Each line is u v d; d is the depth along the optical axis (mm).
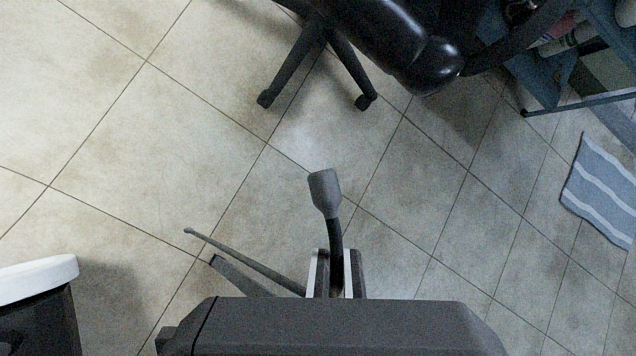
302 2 1157
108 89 1008
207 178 1119
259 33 1203
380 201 1407
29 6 947
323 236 1294
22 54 936
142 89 1045
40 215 940
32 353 763
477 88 1656
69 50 973
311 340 119
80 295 973
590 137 2033
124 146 1022
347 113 1348
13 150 922
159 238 1057
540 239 1831
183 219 1087
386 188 1421
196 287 1100
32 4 950
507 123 1741
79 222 973
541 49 1605
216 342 119
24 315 757
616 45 1300
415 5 778
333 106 1322
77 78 978
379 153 1410
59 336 797
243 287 823
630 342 2101
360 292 159
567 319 1903
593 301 2000
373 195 1393
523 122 1793
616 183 2114
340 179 1330
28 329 760
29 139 934
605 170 2074
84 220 978
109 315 1000
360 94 1375
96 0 1003
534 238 1811
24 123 931
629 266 2147
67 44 972
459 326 124
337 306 133
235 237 1154
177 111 1085
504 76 1738
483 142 1666
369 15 748
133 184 1030
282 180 1228
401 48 787
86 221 980
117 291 1009
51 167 950
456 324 125
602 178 2061
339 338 119
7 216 916
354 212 1355
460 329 123
